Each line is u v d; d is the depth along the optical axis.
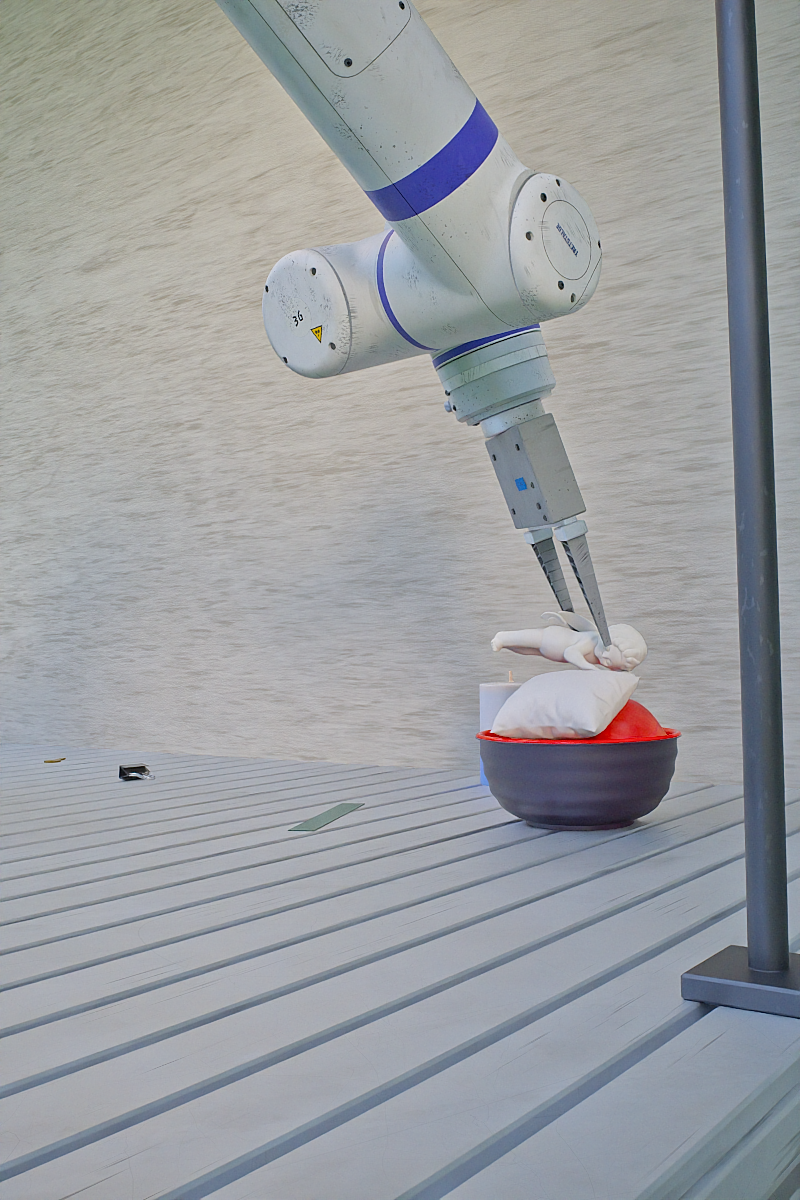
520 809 0.988
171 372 1.886
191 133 1.870
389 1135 0.380
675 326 1.365
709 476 1.337
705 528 1.339
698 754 1.339
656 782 0.974
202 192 1.851
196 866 0.859
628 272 1.403
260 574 1.758
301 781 1.385
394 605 1.606
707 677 1.334
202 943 0.635
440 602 1.560
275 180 1.756
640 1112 0.394
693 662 1.345
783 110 1.291
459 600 1.541
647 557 1.382
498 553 1.506
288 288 0.899
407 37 0.723
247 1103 0.410
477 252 0.798
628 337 1.401
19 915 0.708
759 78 1.308
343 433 1.666
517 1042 0.467
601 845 0.913
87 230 2.024
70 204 2.055
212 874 0.832
